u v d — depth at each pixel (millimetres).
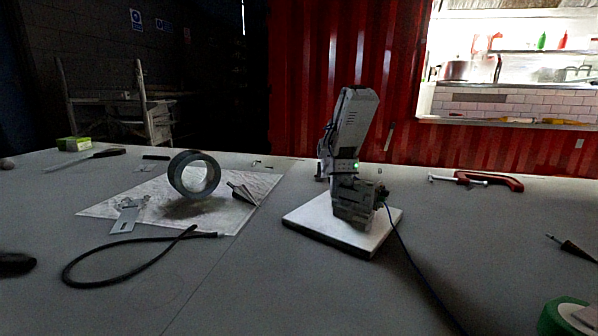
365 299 340
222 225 506
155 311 315
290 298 339
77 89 2159
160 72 4548
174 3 4754
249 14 7739
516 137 2593
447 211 590
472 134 2693
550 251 452
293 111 2954
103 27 3466
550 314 279
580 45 4114
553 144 2571
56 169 799
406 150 2867
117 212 546
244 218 535
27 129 2863
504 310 329
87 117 2431
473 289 362
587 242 483
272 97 2939
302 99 2888
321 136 2965
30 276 365
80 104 2210
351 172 509
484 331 299
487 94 2429
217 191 664
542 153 2591
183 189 589
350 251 435
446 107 2518
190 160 583
